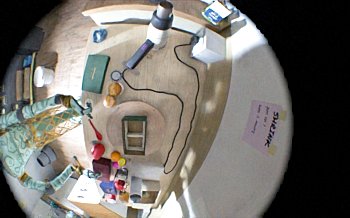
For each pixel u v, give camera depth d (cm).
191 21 22.2
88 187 110.2
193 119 46.4
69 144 142.8
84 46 87.4
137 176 56.8
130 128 44.7
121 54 35.3
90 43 31.9
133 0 16.0
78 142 140.5
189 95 42.0
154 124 44.4
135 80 39.9
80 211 106.2
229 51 20.3
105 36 30.8
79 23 69.4
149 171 59.3
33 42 48.2
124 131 42.4
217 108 31.3
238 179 16.2
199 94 41.6
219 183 23.0
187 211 33.9
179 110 44.8
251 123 15.5
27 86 79.8
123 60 36.4
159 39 24.2
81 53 91.0
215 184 24.7
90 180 124.1
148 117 43.2
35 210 63.4
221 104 29.0
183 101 43.1
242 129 18.9
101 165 49.1
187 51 34.2
